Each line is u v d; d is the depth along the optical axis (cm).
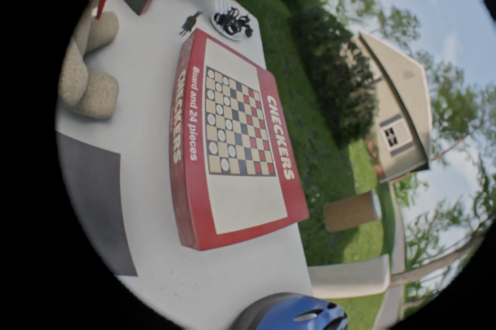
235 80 32.7
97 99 10.2
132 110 18.0
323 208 198.0
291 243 33.0
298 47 446.8
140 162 16.8
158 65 24.2
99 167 9.7
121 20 17.3
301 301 17.7
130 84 18.5
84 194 6.6
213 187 19.6
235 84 32.2
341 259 183.7
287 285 24.9
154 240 13.2
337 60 391.8
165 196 18.0
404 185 1990.1
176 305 8.7
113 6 15.0
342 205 195.3
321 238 171.9
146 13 23.1
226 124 26.3
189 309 9.5
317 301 18.1
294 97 270.4
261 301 17.7
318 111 340.5
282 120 41.5
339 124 332.4
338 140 340.1
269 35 314.3
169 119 23.4
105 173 10.2
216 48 31.3
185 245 15.2
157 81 23.3
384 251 417.8
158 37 25.4
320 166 252.9
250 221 21.6
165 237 14.8
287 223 27.3
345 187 304.2
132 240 10.6
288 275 26.9
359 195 194.3
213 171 20.7
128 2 18.0
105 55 14.5
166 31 27.6
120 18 17.1
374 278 83.1
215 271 17.2
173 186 18.6
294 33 461.4
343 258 184.6
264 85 41.4
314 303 17.1
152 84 22.3
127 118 17.0
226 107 27.7
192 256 16.2
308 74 394.8
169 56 27.0
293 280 26.9
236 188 22.5
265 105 38.0
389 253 482.7
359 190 375.9
